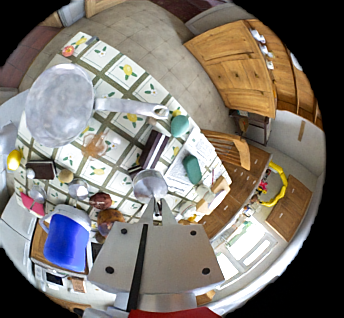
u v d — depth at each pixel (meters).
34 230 0.585
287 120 0.617
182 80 1.009
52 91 0.176
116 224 0.092
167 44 0.756
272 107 0.581
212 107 1.300
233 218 1.147
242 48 0.340
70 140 0.205
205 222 1.492
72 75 0.183
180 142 0.405
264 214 1.030
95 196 0.350
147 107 0.201
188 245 0.067
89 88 0.222
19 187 0.202
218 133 0.514
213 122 1.411
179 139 0.398
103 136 0.297
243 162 0.573
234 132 1.728
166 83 0.972
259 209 1.156
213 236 1.215
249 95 0.789
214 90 1.200
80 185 0.293
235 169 1.540
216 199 0.659
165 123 0.353
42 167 0.212
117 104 0.189
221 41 0.434
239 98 0.974
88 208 0.374
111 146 0.317
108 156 0.326
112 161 0.337
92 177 0.331
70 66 0.136
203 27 0.521
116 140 0.316
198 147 0.441
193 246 0.065
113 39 0.574
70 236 0.220
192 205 0.533
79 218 0.301
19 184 0.200
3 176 0.413
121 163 0.352
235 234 1.375
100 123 0.279
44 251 0.114
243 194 1.238
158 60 0.831
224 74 0.831
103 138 0.301
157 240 0.075
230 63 0.622
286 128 0.720
